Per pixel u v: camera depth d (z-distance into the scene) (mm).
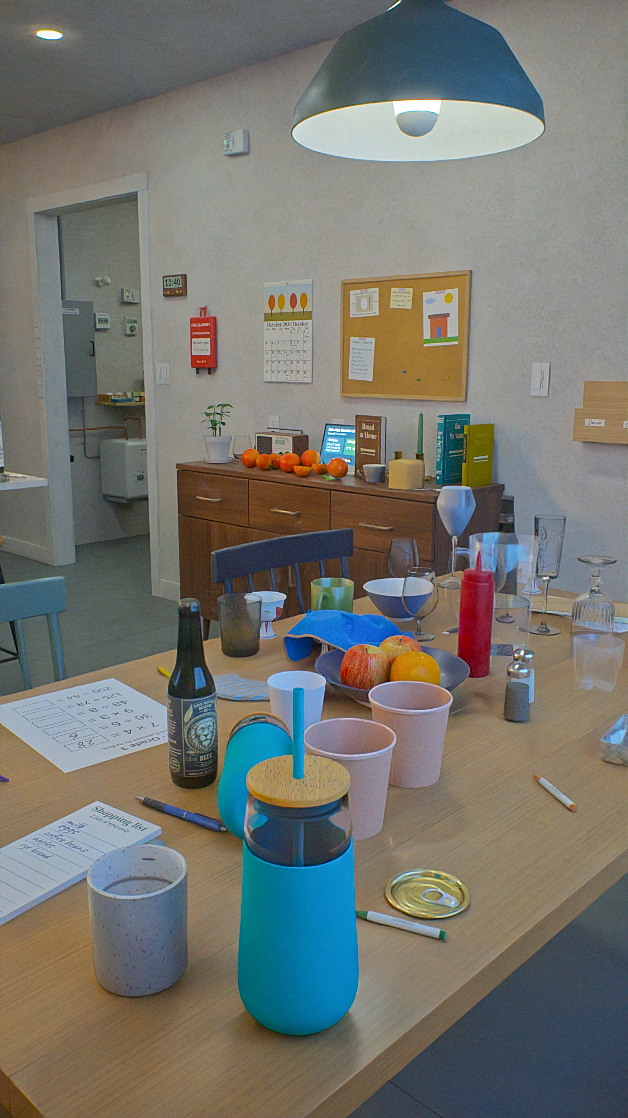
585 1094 1606
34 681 3656
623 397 2989
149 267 4592
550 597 1979
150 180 4497
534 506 3290
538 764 1184
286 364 4035
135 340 6445
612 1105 1582
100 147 4734
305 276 3885
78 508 6322
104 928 736
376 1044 698
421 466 3215
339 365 3830
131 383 6476
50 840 976
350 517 3327
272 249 3995
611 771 1164
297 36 3565
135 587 5174
